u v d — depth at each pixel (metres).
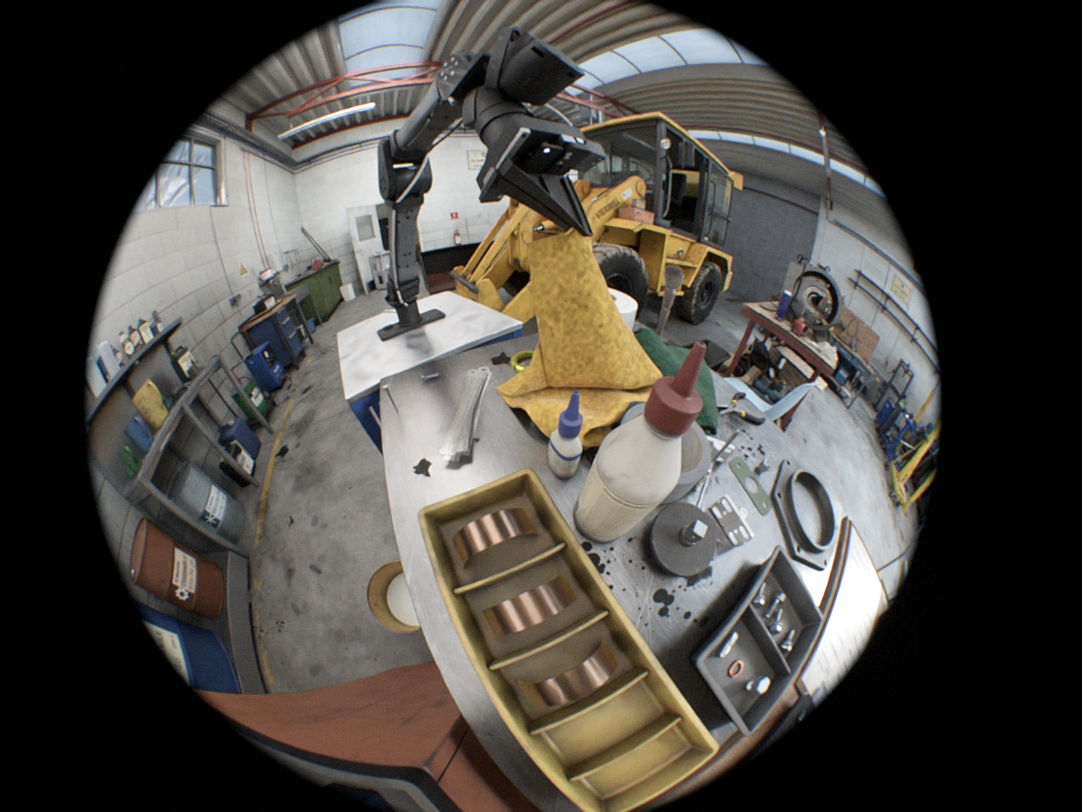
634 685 0.083
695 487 0.208
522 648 0.122
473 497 0.201
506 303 3.093
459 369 0.392
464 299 0.714
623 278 1.759
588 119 2.280
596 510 0.154
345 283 4.535
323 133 1.653
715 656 0.077
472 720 0.071
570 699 0.070
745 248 3.993
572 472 0.234
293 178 2.073
